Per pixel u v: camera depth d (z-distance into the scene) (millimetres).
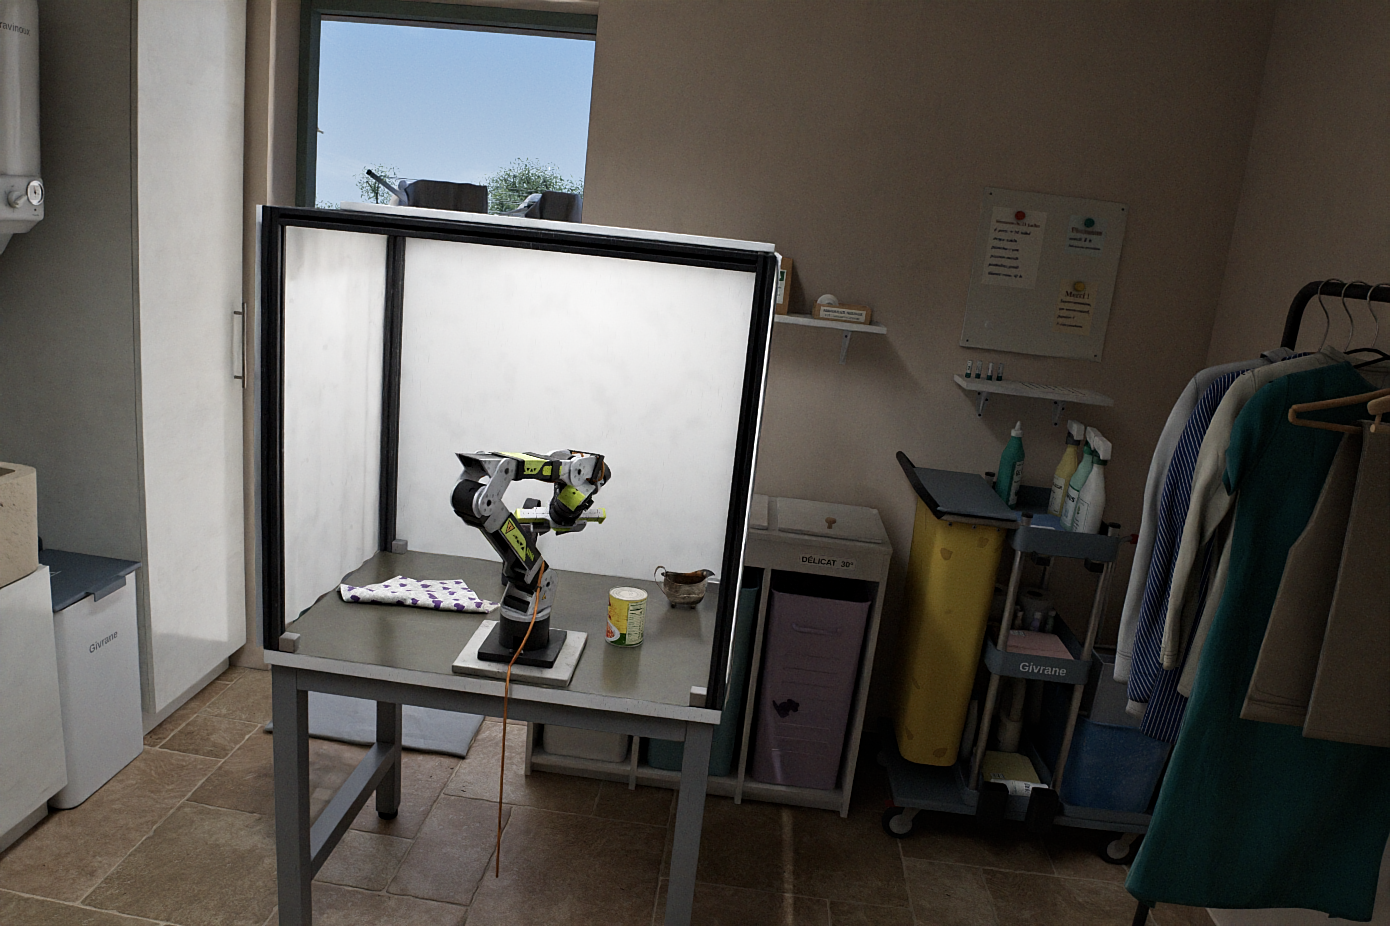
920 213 2636
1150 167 2558
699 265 1531
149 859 2177
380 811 2434
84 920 1962
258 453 1670
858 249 2672
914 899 2345
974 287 2658
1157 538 1690
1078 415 2728
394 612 1967
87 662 2302
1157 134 2537
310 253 1773
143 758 2563
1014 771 2658
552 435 2239
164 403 2492
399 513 2311
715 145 2637
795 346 2748
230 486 2879
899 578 2882
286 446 1772
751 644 2855
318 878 2192
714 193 2667
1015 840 2628
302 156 2905
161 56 2284
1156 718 1752
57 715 2190
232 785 2498
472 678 1729
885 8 2520
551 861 2352
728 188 2661
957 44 2527
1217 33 2465
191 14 2377
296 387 1777
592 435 2228
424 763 2710
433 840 2379
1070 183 2585
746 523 1743
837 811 2691
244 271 2823
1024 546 2325
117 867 2135
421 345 2209
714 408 2197
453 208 4748
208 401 2703
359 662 1738
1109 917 2335
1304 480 1473
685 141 2641
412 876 2239
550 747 2708
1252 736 1601
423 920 2101
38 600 2090
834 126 2601
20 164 2050
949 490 2510
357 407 2081
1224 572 1603
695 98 2613
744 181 2654
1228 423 1549
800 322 2568
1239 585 1526
